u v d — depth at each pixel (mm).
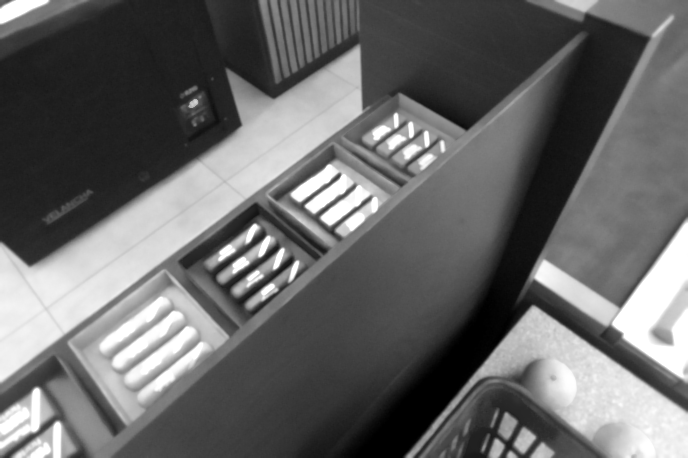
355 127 659
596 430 682
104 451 260
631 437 642
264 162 2247
